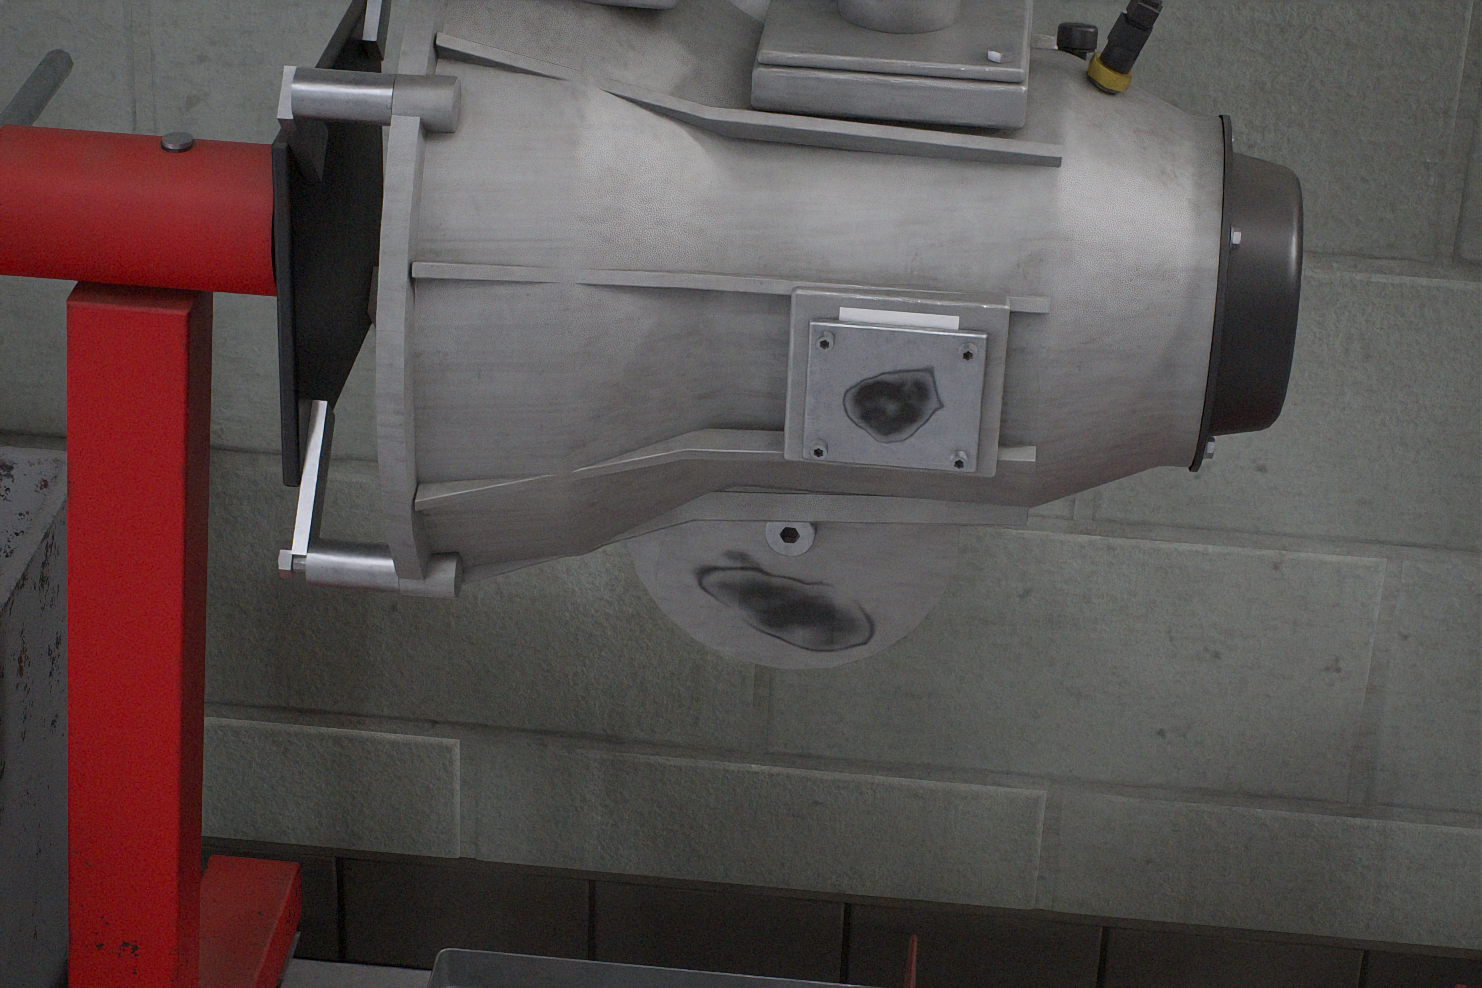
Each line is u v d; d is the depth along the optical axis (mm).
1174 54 2200
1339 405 2316
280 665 2510
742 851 2553
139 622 1926
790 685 2475
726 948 2592
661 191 1663
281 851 2588
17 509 2333
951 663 2451
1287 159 2229
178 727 1960
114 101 2293
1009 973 2576
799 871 2557
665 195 1664
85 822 2001
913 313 1658
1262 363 1725
